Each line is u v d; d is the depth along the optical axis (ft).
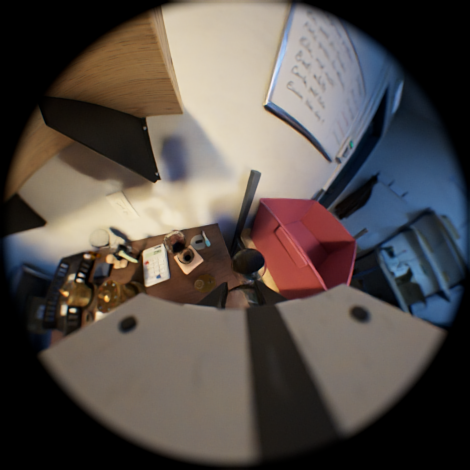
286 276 0.928
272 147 0.763
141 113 0.172
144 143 0.339
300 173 1.207
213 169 0.786
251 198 1.066
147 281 0.665
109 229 0.613
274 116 0.489
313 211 1.969
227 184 0.988
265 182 1.156
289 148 0.807
